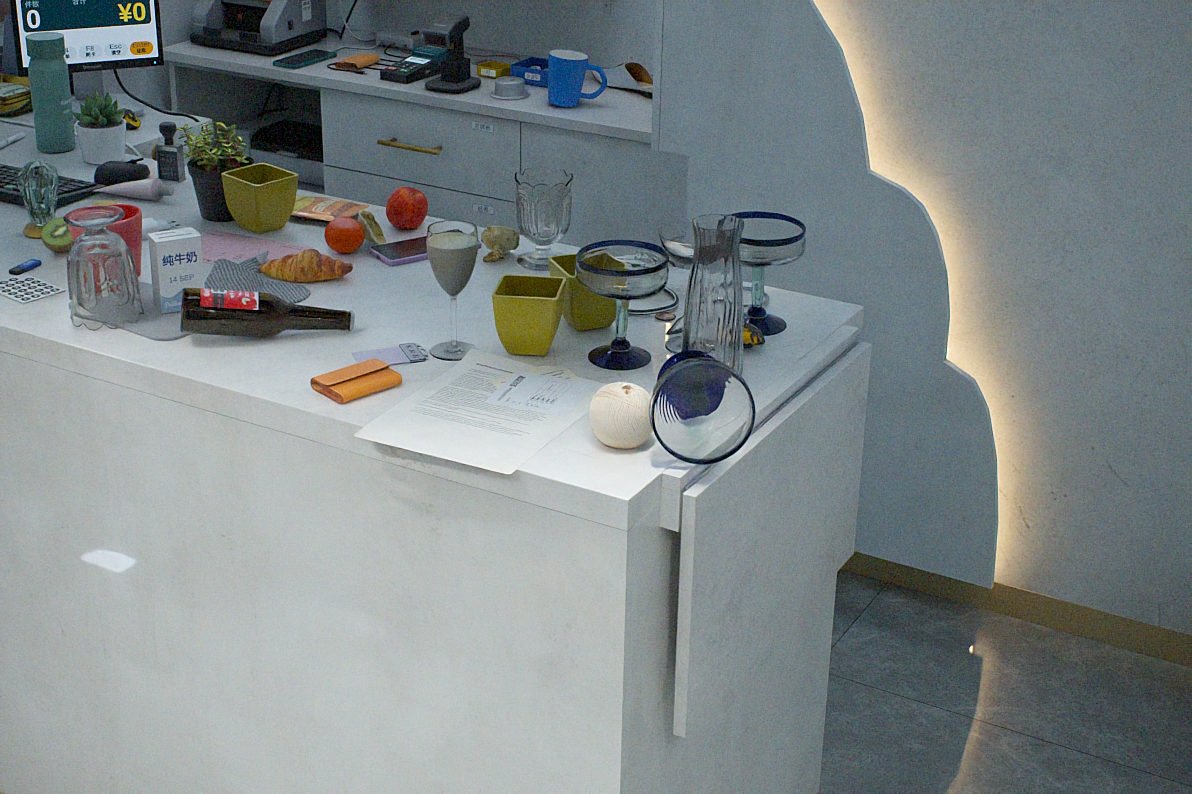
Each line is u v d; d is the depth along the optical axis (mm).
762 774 2588
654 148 3489
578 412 2193
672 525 2066
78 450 2441
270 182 2749
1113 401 3244
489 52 4441
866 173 3277
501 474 2066
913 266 3292
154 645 2501
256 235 2788
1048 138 3140
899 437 3429
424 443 2109
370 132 4190
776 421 2223
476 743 2239
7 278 2602
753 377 2300
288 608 2332
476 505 2103
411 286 2590
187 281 2465
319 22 4502
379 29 4622
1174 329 3141
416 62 4201
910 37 3206
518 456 2079
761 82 3323
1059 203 3170
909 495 3461
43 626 2619
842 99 3251
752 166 3392
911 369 3366
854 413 2459
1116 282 3165
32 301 2517
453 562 2153
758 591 2279
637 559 2041
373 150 4203
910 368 3367
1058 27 3065
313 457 2214
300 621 2329
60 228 2695
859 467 2529
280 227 2816
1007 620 3488
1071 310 3226
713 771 2408
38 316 2467
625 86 4106
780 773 2659
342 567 2254
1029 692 3258
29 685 2687
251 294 2376
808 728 2731
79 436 2430
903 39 3214
